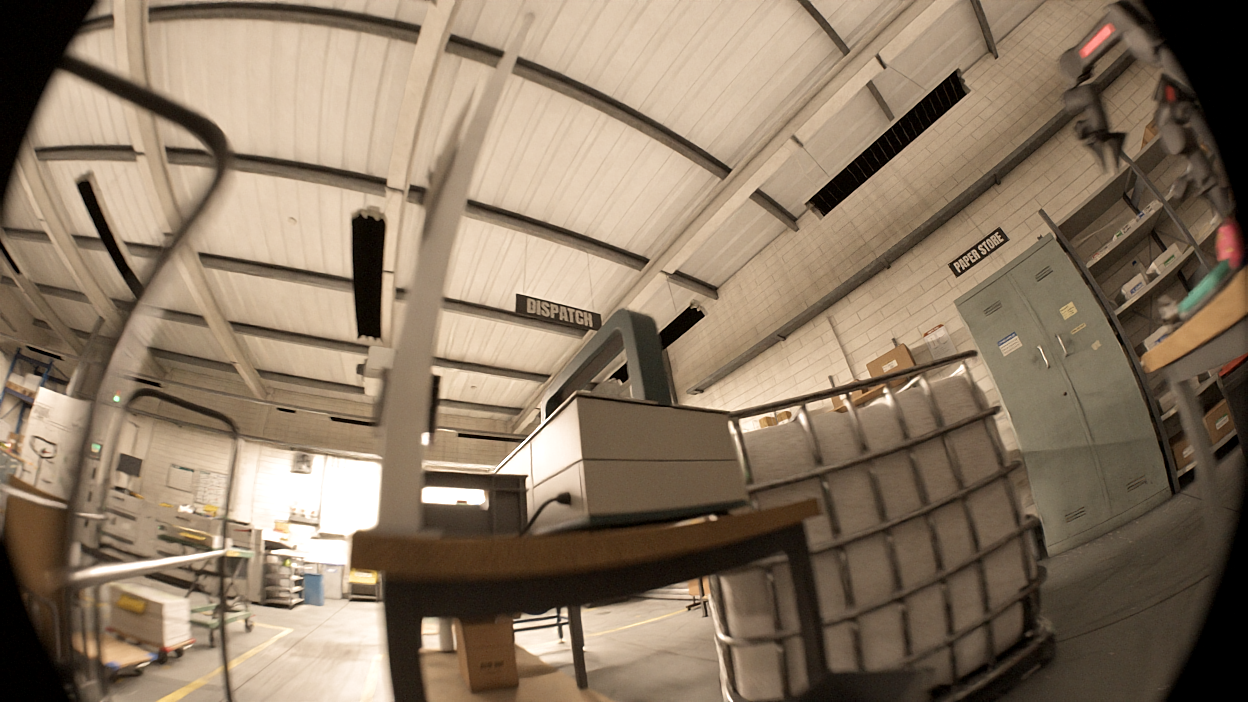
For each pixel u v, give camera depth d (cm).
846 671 38.8
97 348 232.2
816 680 40.0
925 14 117.7
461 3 138.7
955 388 91.8
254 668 97.8
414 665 24.0
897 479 84.9
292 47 124.1
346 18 124.2
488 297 419.7
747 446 101.8
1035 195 140.8
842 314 305.8
